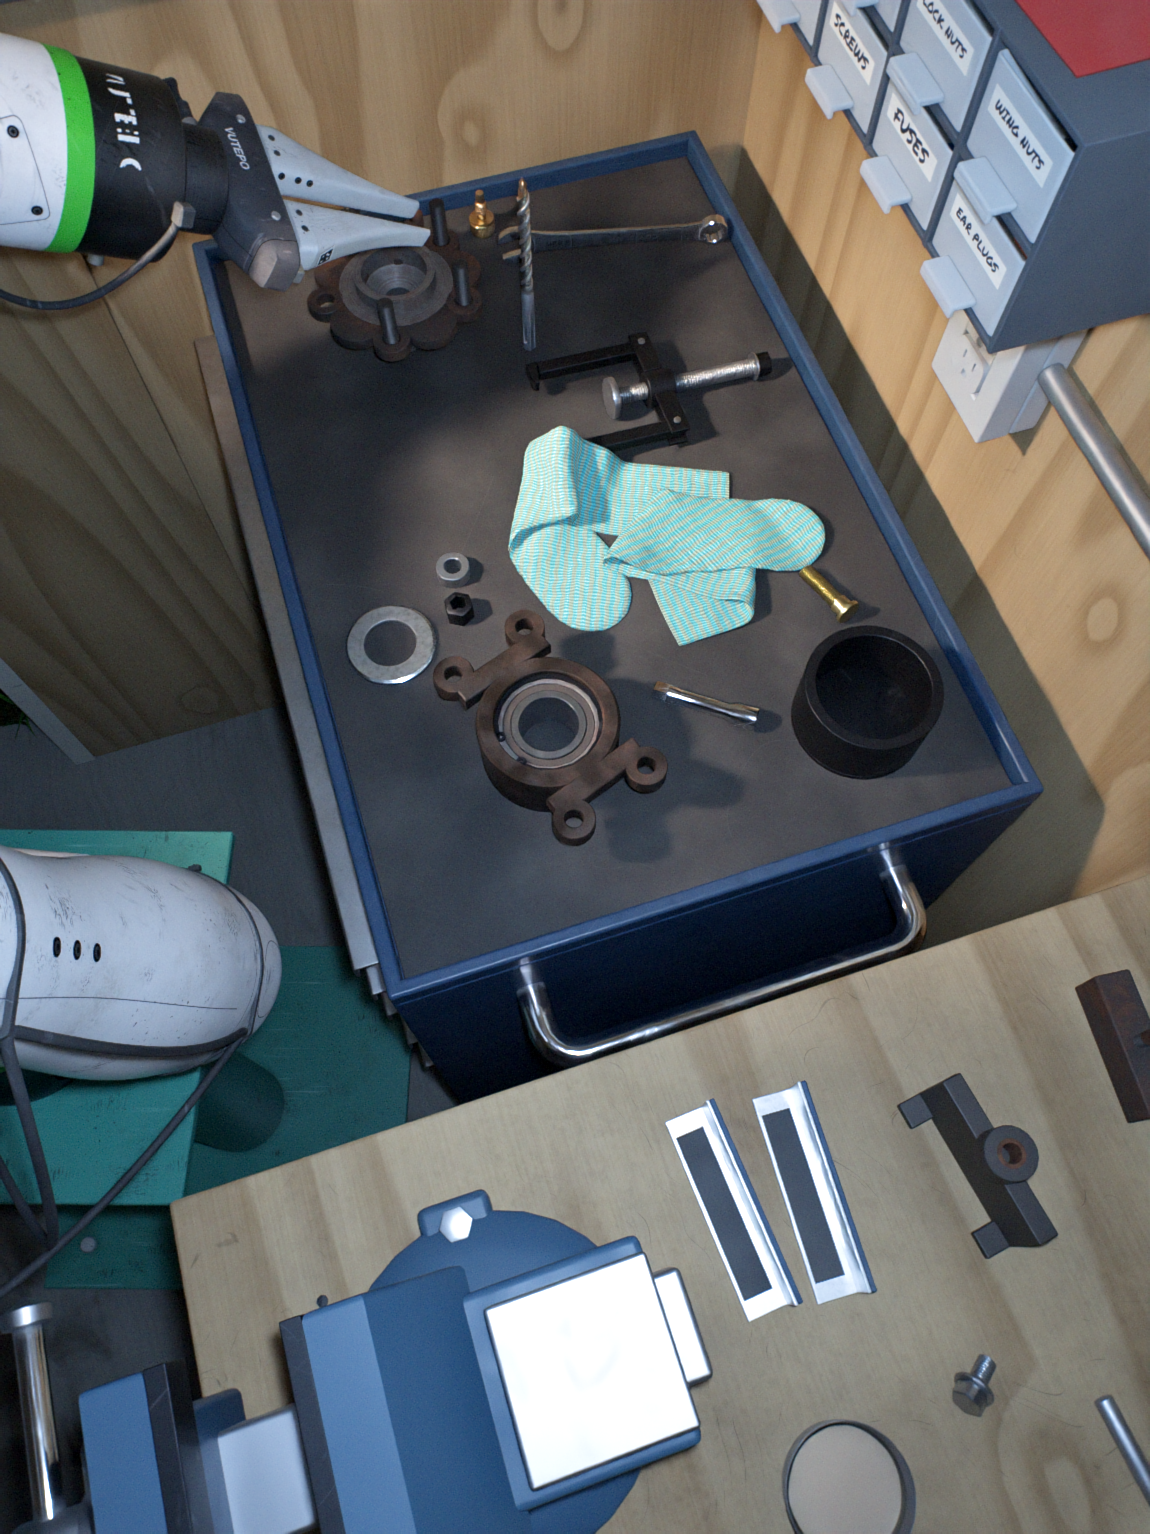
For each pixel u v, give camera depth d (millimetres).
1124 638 748
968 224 531
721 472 901
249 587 1465
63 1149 862
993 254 519
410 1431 449
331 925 1620
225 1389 597
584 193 1027
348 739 809
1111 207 479
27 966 436
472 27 912
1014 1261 624
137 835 963
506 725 769
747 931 878
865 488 890
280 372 942
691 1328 529
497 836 780
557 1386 486
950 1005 680
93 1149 862
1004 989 684
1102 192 469
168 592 1422
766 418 926
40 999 456
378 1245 625
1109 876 847
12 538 1253
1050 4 474
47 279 990
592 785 742
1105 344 685
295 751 1728
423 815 786
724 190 1007
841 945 1067
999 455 827
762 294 974
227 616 1506
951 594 955
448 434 918
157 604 1436
